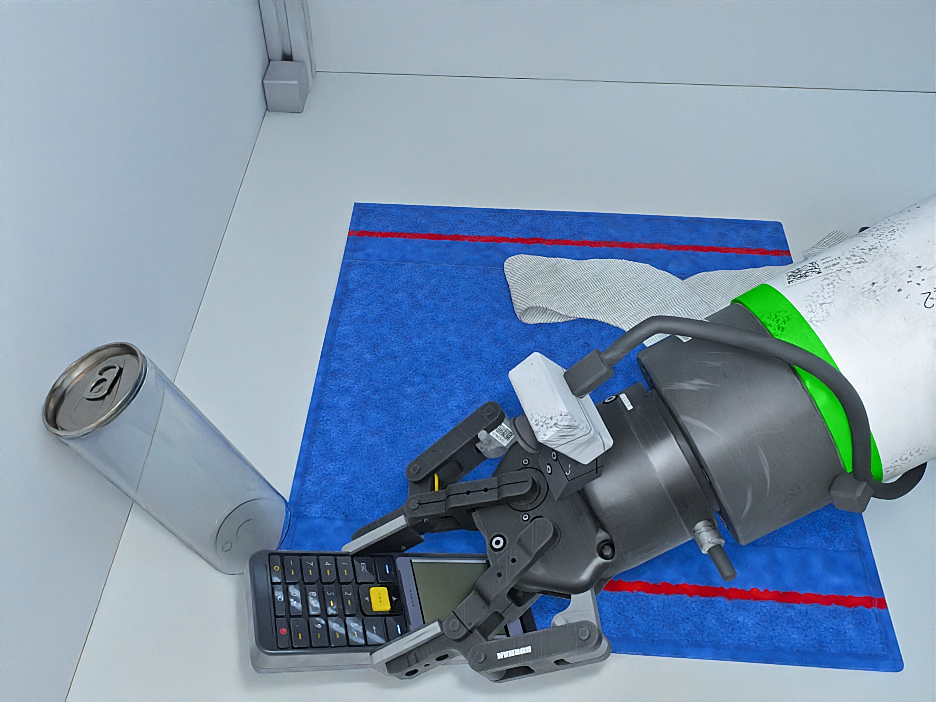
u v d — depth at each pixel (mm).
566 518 411
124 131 566
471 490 430
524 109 925
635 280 746
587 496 390
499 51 941
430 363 686
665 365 392
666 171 858
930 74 941
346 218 805
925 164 871
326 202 820
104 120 537
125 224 574
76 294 509
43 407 472
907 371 359
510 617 419
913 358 358
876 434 365
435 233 787
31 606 471
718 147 885
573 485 386
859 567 575
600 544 401
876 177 856
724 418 370
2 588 442
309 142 881
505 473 425
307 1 906
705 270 760
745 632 545
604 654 391
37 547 475
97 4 521
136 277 595
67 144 491
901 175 859
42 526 480
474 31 926
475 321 716
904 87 954
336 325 711
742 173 858
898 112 931
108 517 565
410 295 735
